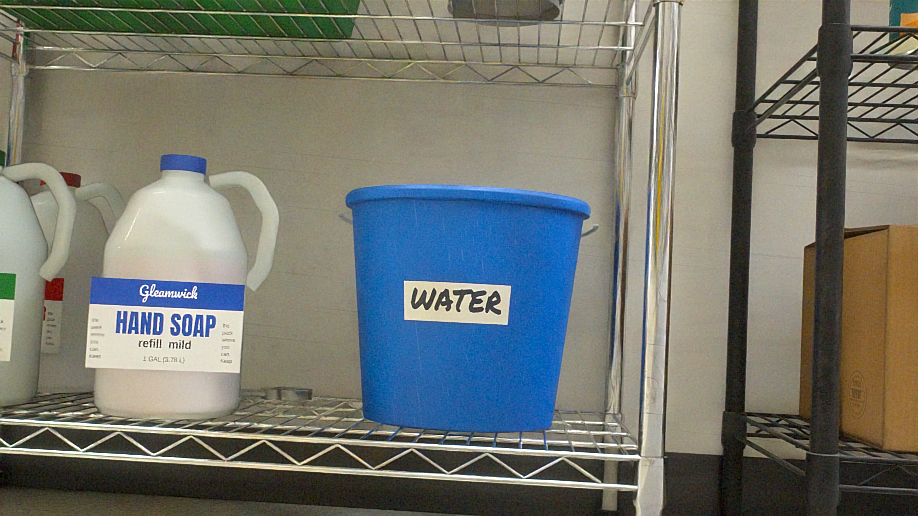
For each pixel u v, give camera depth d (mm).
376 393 1064
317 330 1380
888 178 1343
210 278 1031
